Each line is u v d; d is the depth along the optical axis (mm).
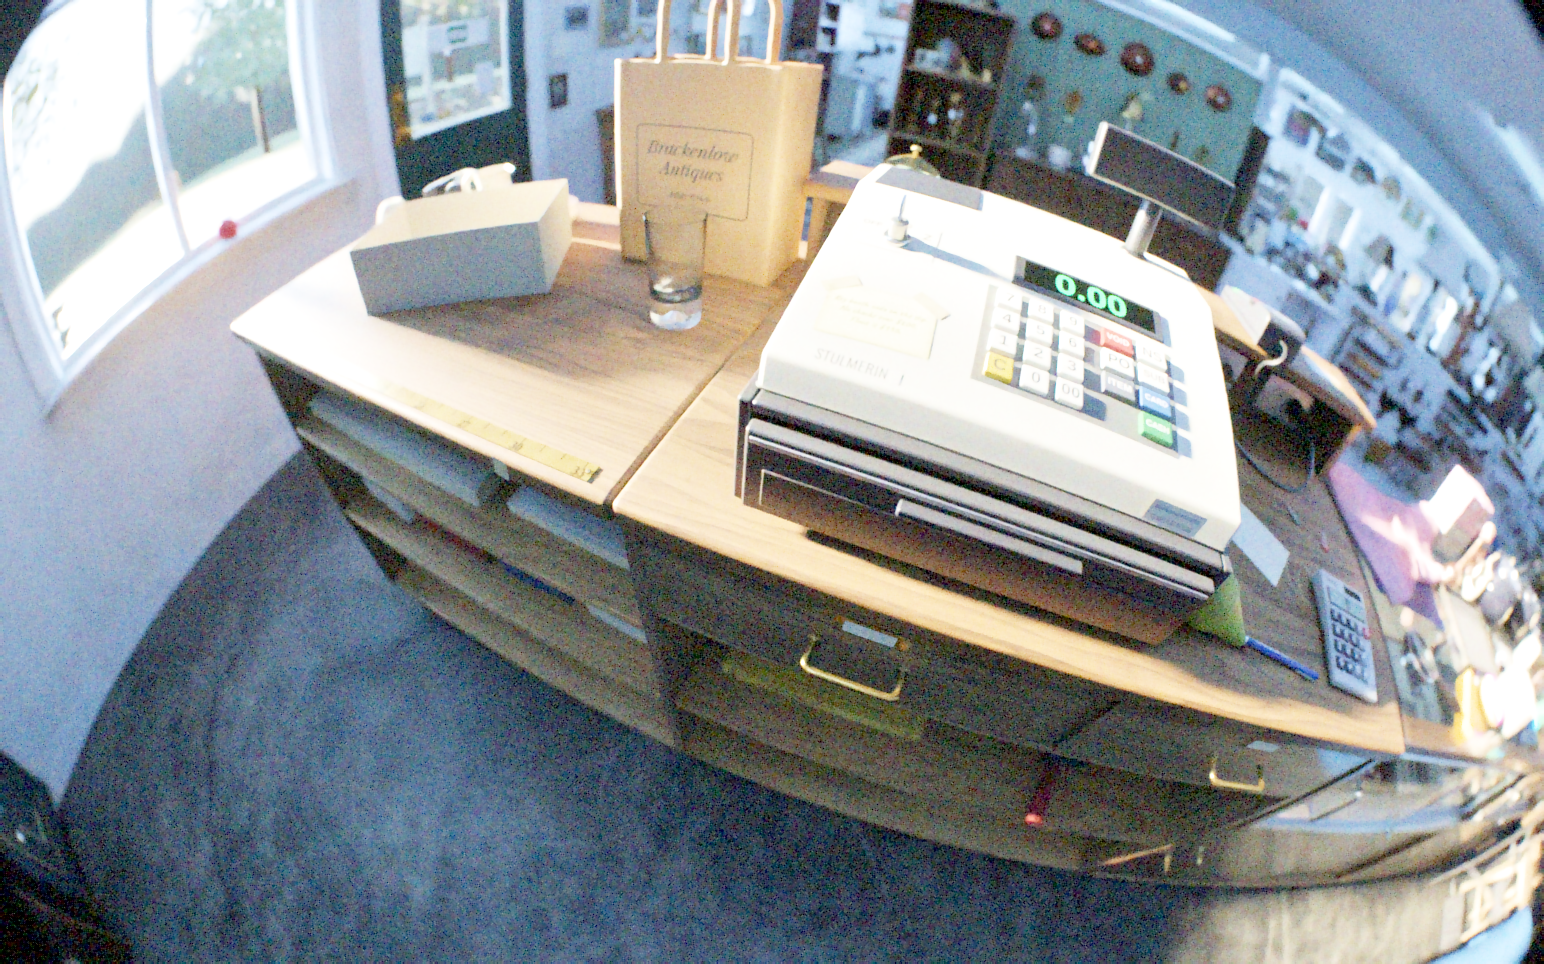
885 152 2431
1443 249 1203
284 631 1099
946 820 960
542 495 730
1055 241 439
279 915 572
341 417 776
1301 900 741
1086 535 334
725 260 709
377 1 1042
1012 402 348
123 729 631
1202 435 339
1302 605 417
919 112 2523
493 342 578
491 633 1142
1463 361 1421
